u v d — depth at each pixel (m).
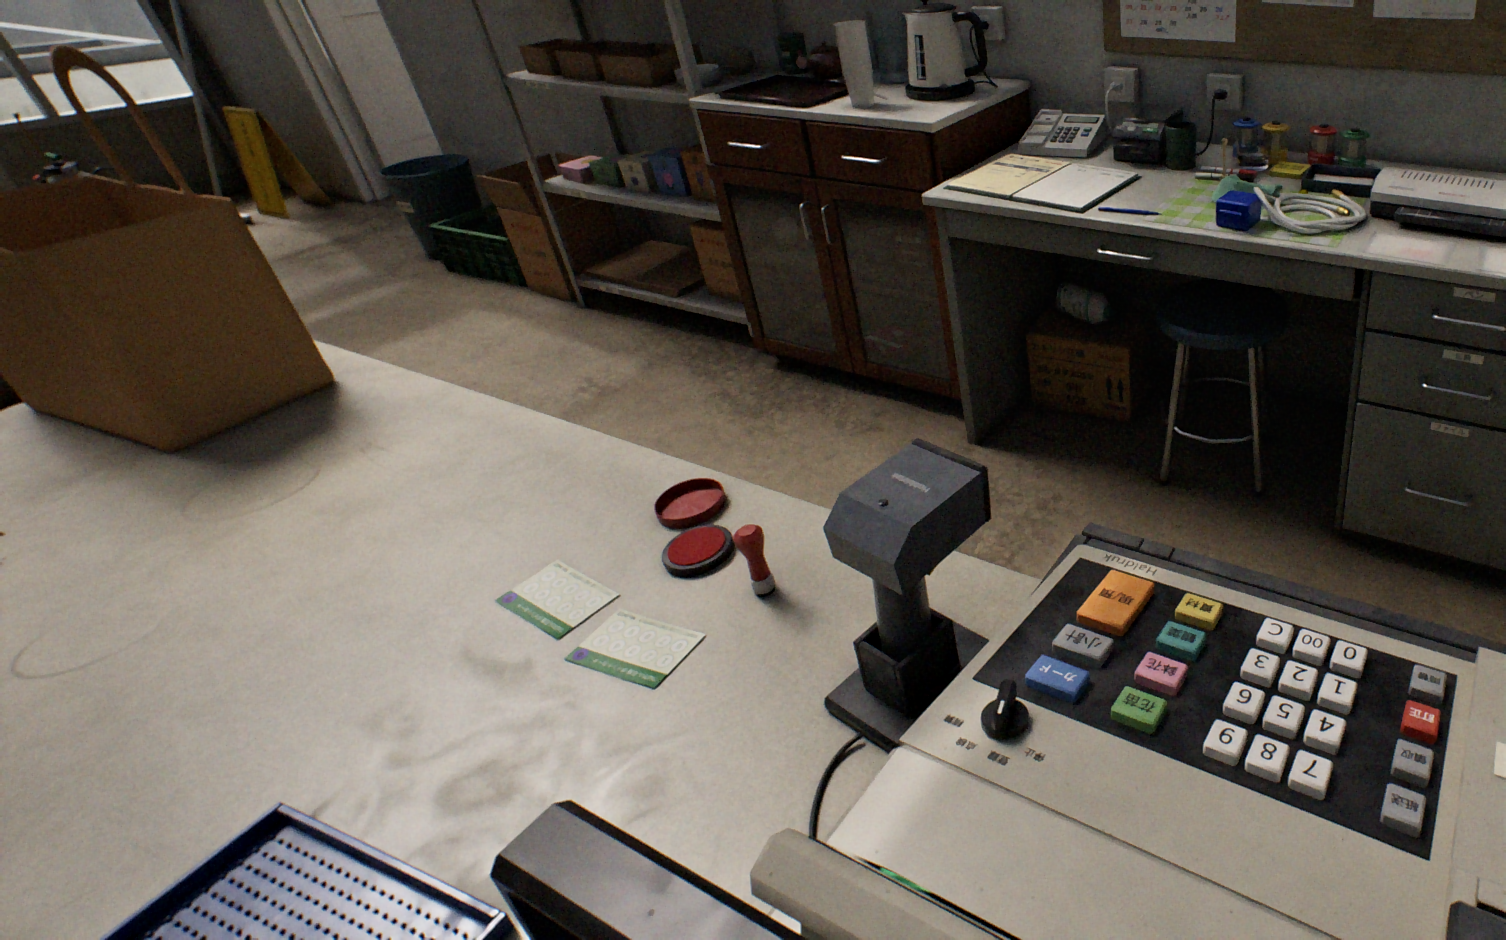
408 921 0.529
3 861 0.586
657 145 3.231
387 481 0.916
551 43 2.900
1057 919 0.353
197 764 0.636
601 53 2.683
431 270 3.594
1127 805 0.401
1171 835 0.387
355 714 0.663
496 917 0.517
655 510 0.838
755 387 2.680
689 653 0.698
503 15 3.275
